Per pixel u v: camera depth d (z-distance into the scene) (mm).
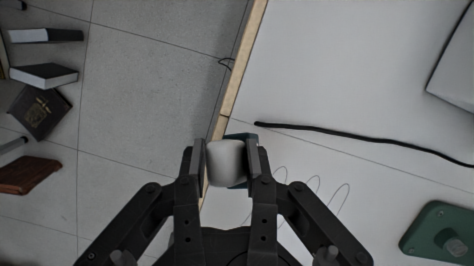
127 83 964
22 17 837
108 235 101
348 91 242
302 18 214
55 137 1038
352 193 292
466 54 197
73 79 916
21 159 1024
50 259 1342
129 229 104
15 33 681
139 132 1048
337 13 213
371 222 313
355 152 270
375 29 219
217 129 253
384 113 253
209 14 880
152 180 1143
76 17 851
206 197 284
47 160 1060
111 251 95
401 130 262
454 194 304
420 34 221
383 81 239
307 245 124
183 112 1023
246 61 228
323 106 248
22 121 960
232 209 292
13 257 1327
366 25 217
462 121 261
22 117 953
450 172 289
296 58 228
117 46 905
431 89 228
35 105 936
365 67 233
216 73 967
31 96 920
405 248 320
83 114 1003
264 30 217
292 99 244
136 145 1071
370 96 245
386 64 232
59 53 898
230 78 235
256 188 129
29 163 1008
